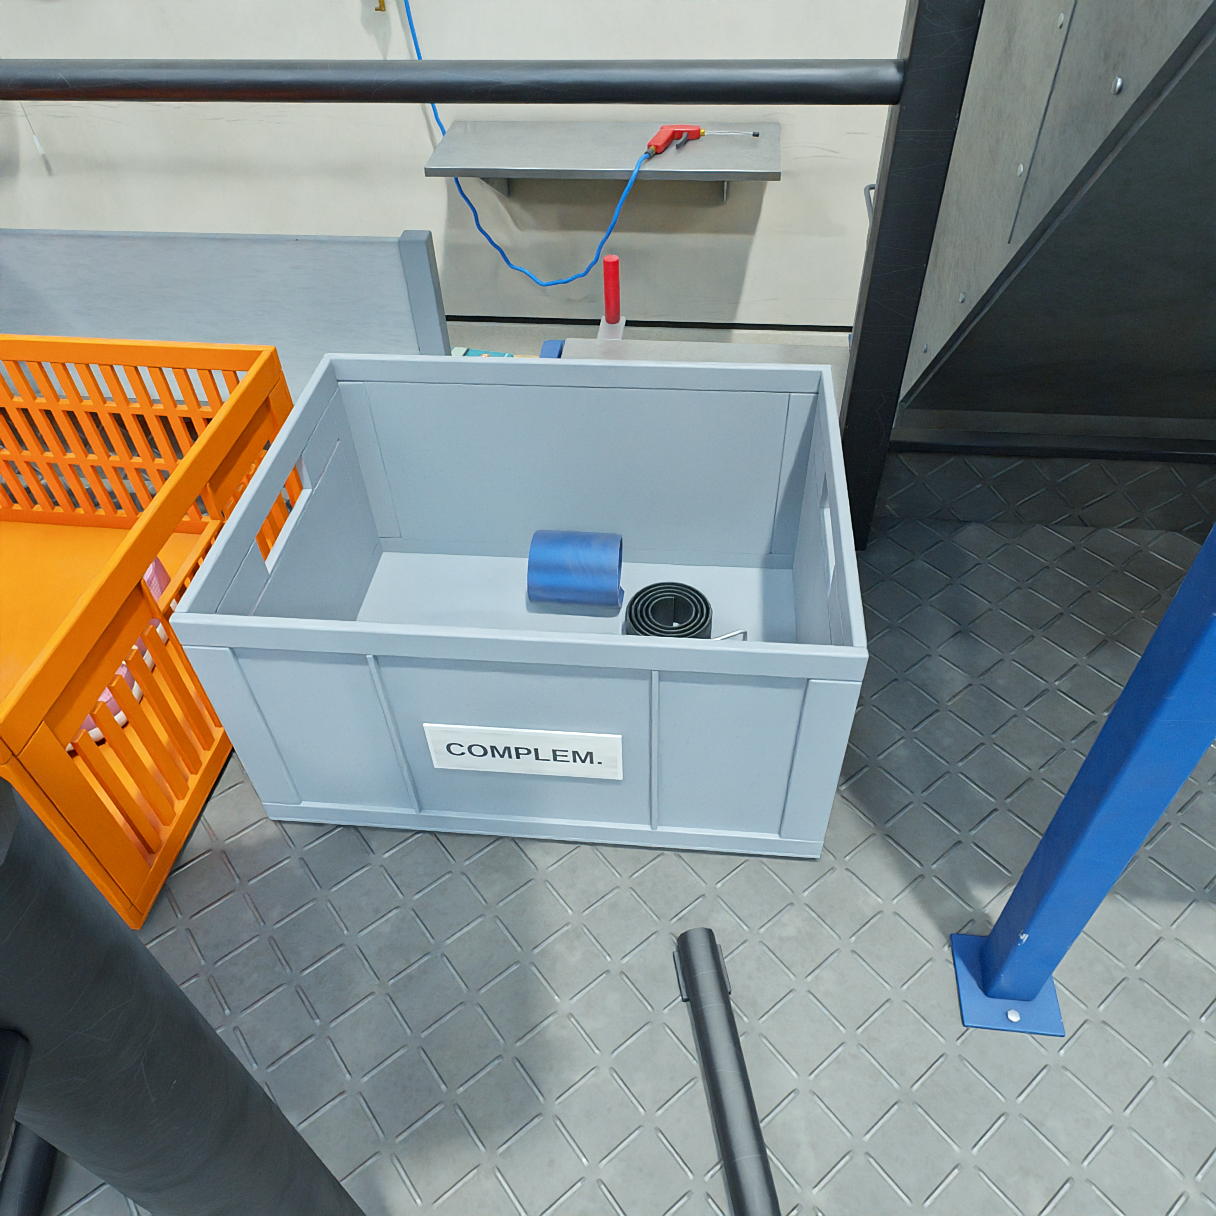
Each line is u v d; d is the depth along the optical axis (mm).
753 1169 516
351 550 820
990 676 787
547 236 2543
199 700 781
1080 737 740
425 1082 577
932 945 626
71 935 190
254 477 648
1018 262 676
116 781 611
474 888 666
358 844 694
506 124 2330
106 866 602
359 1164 546
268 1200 296
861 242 2457
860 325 745
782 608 833
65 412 848
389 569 886
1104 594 849
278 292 1042
